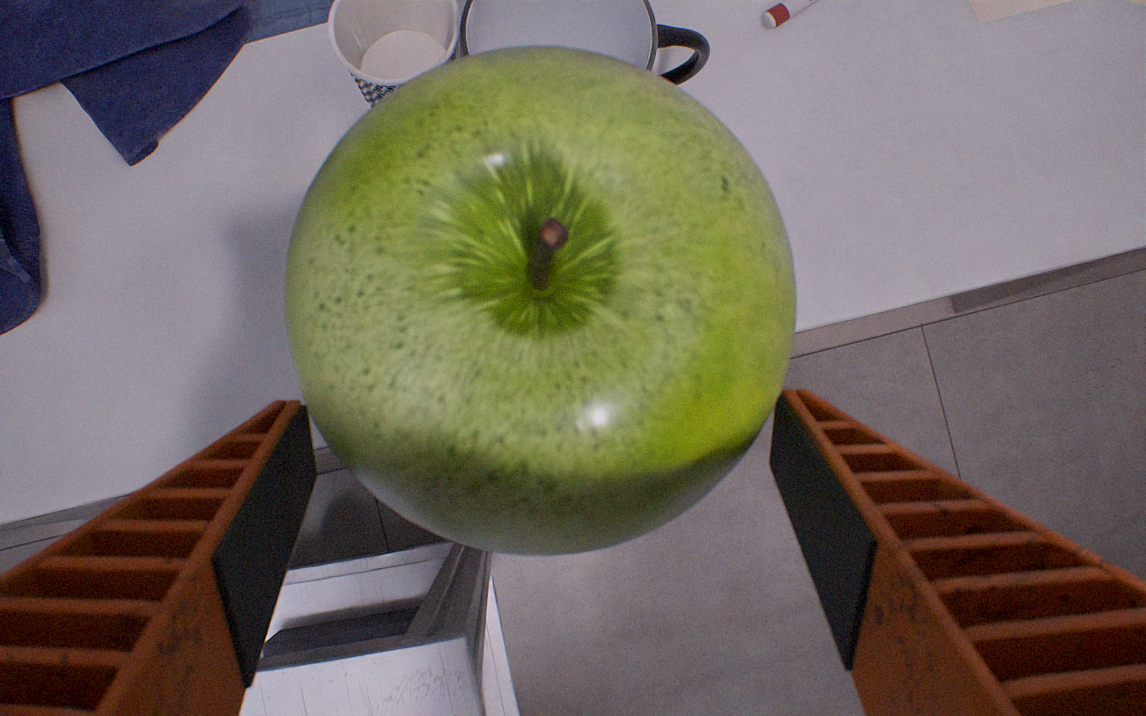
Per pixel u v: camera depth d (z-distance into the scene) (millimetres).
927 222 485
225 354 440
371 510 1335
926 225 484
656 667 1358
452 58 419
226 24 449
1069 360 1474
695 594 1374
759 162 477
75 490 426
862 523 104
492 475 111
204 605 93
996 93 497
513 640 1340
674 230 110
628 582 1365
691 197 111
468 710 496
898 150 486
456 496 114
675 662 1362
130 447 431
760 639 1378
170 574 93
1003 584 90
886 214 482
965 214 487
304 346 116
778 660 1378
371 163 112
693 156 113
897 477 113
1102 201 498
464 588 698
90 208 439
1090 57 506
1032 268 489
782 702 1373
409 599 1185
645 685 1354
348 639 1075
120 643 86
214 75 447
